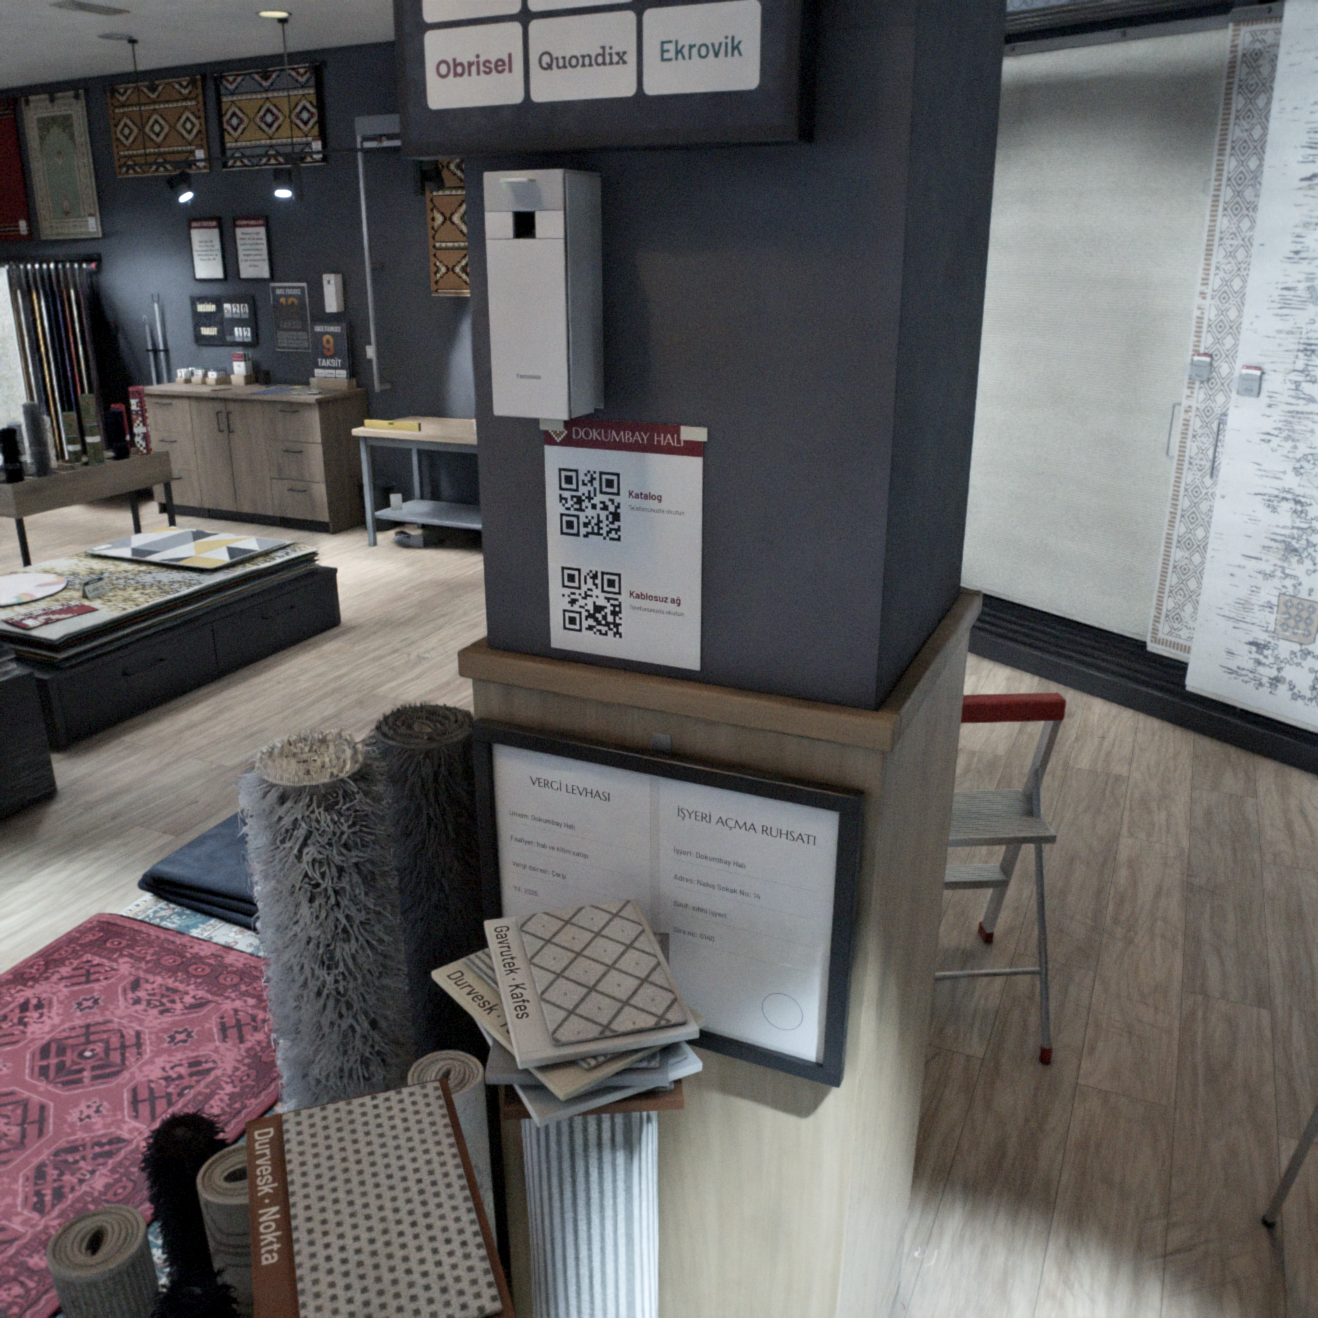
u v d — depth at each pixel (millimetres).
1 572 6732
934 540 1376
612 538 1274
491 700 1401
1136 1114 2499
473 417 6716
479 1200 1009
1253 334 4017
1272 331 3959
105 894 3370
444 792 1632
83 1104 1959
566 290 1119
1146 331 4771
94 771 4164
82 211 8192
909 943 1546
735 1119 1447
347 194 7230
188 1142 1388
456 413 7398
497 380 1181
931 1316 2023
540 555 1322
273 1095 1992
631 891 1372
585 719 1350
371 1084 1569
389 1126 1087
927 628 1415
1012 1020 2819
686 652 1279
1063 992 2922
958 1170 2356
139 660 4621
